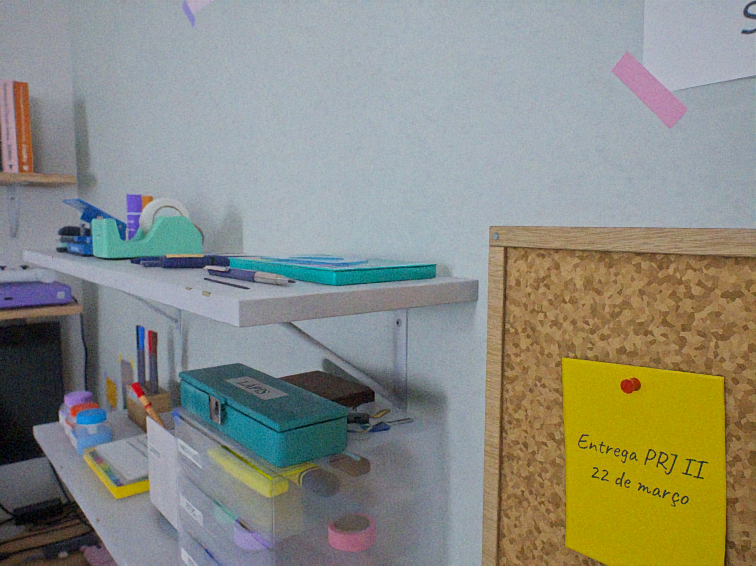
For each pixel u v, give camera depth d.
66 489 1.633
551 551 0.460
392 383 0.607
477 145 0.502
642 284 0.390
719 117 0.355
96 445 0.913
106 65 1.311
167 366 1.131
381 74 0.593
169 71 1.027
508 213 0.481
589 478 0.429
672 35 0.372
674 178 0.378
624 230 0.393
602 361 0.416
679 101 0.372
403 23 0.563
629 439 0.403
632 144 0.398
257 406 0.475
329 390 0.599
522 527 0.480
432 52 0.536
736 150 0.349
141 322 1.236
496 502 0.495
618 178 0.407
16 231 1.507
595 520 0.426
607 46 0.407
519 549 0.484
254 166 0.811
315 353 0.721
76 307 1.407
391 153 0.589
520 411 0.474
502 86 0.478
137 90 1.162
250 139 0.815
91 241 0.804
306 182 0.712
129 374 1.323
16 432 1.392
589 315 0.421
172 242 0.777
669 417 0.381
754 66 0.338
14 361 1.378
